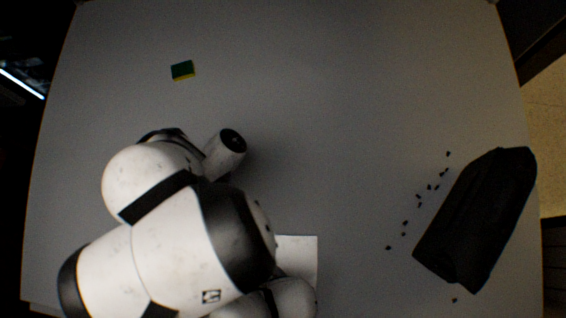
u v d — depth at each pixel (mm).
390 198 927
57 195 974
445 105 989
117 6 1153
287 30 1077
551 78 1922
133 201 273
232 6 1115
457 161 943
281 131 990
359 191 936
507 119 969
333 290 873
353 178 946
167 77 1055
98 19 1144
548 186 1738
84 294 223
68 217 954
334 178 948
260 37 1075
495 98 988
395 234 901
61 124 1037
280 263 888
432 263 728
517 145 945
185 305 232
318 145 974
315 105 1005
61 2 1358
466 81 1007
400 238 898
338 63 1038
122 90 1053
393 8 1088
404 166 947
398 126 978
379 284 870
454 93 998
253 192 949
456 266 618
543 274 1356
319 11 1093
